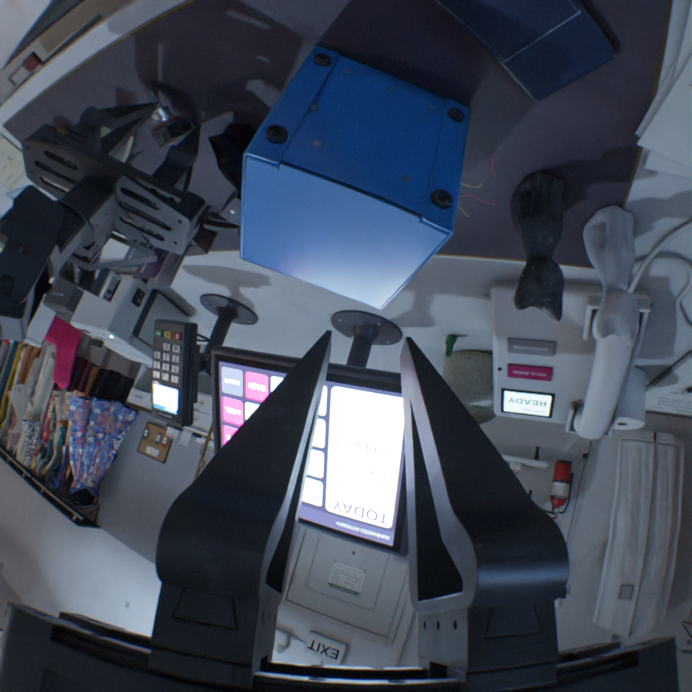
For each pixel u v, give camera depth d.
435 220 0.191
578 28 0.146
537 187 0.256
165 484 3.679
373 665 2.419
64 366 3.415
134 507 3.688
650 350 0.431
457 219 0.341
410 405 0.110
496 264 0.385
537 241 0.249
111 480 3.938
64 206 0.202
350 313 0.590
